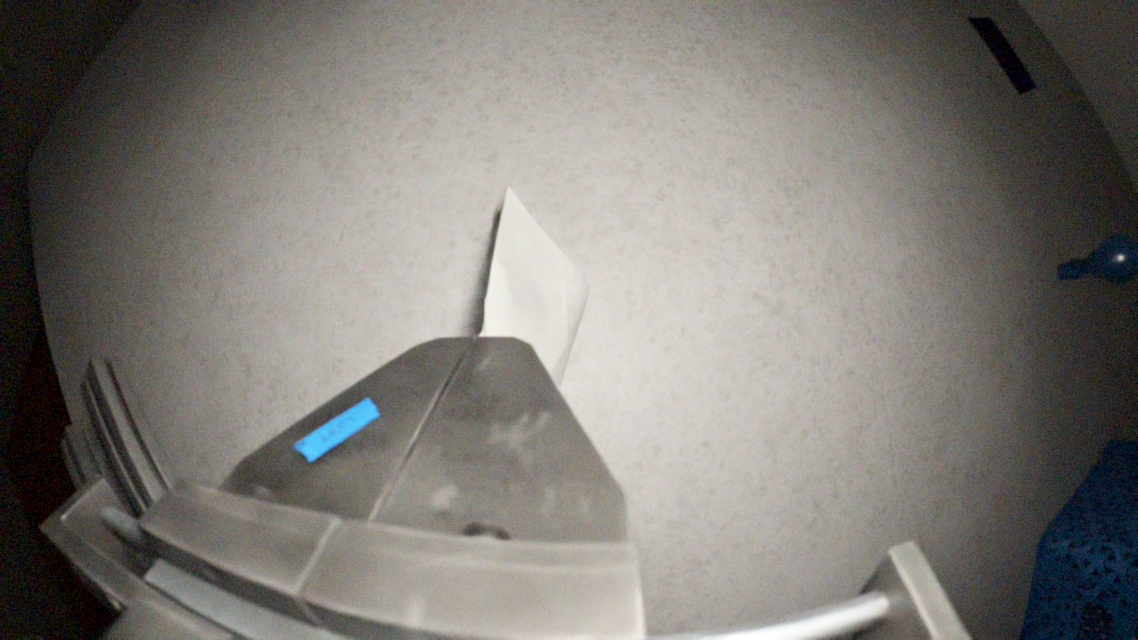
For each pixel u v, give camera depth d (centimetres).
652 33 20.6
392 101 20.5
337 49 21.1
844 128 19.9
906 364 18.5
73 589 88.0
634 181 19.7
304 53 21.2
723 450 18.4
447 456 6.6
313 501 5.5
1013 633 15.2
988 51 21.0
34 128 64.5
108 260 20.3
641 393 18.7
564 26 20.7
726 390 18.7
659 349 18.9
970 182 19.5
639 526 18.2
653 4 20.9
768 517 18.0
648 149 19.8
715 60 20.4
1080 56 20.0
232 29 22.0
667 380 18.8
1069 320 18.1
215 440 18.9
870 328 18.7
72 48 60.8
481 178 19.8
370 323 19.3
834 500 17.9
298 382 19.1
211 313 19.6
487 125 20.1
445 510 5.5
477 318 19.2
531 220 15.6
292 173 20.2
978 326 18.5
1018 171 19.6
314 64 21.0
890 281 19.0
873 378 18.5
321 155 20.3
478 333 19.1
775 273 19.1
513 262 13.6
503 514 5.4
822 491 18.0
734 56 20.4
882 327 18.7
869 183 19.5
